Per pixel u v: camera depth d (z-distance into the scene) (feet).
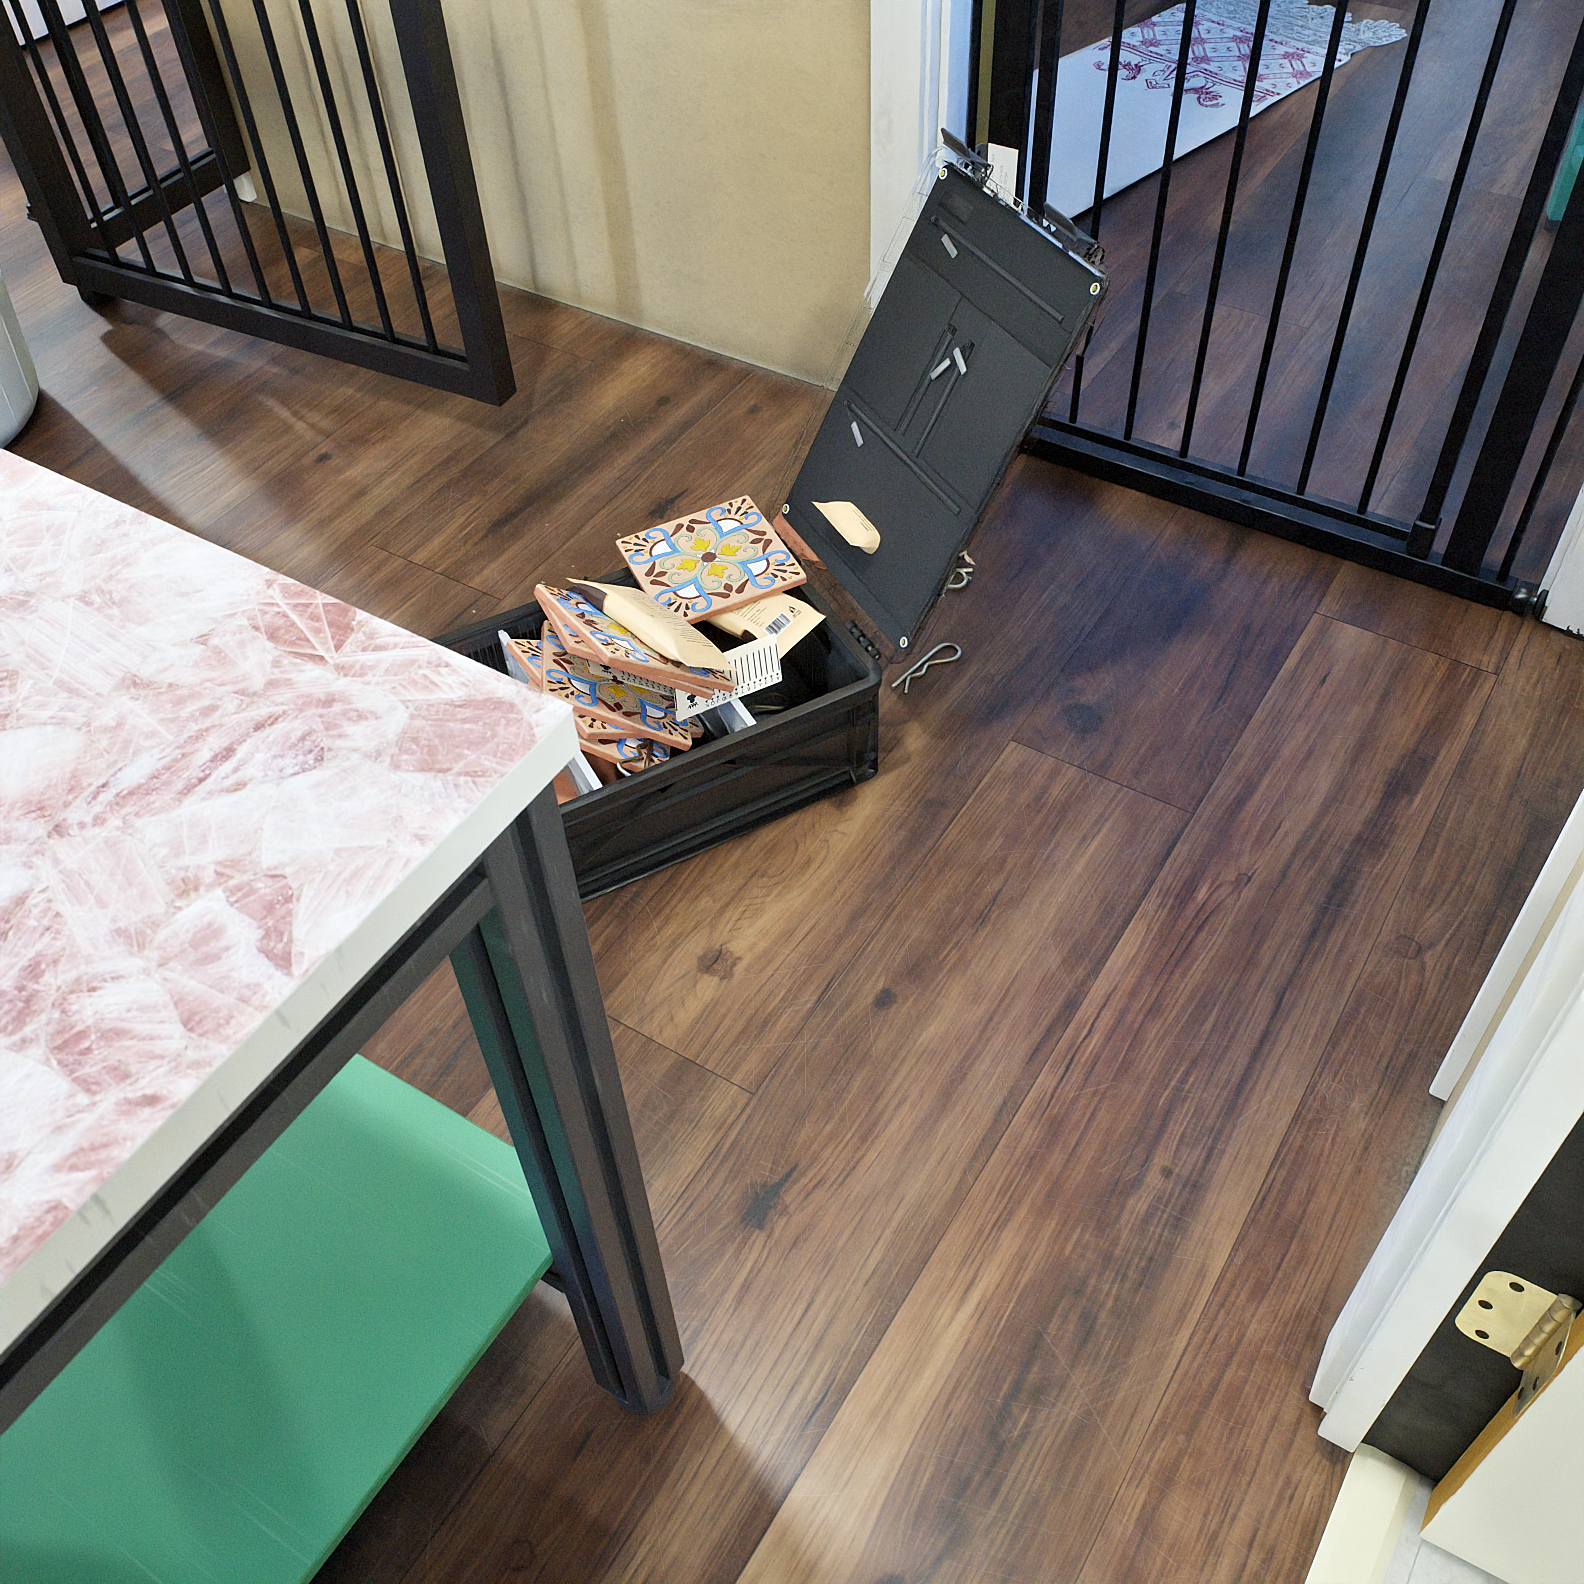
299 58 7.111
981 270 4.601
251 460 6.490
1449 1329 3.160
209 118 6.030
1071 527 5.991
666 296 6.840
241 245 7.703
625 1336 3.367
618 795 4.585
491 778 2.039
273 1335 3.159
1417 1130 4.223
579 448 6.456
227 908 1.910
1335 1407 3.562
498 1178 3.377
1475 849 4.863
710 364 6.835
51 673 2.208
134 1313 3.202
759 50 5.751
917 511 4.814
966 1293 3.966
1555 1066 2.448
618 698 4.863
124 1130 1.707
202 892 1.929
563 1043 2.564
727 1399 3.809
